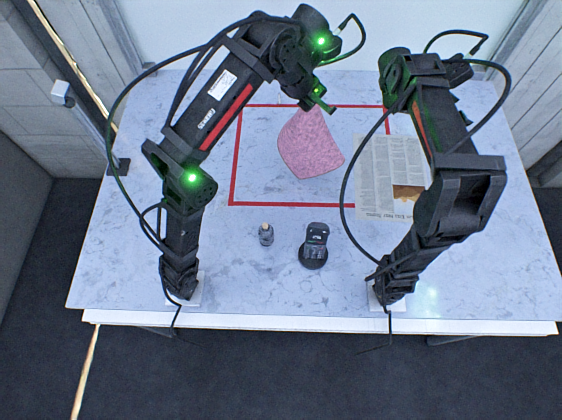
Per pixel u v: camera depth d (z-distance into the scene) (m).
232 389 1.479
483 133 1.040
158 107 1.114
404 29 1.025
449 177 0.424
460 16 0.980
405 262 0.576
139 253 0.886
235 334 1.583
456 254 0.867
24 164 1.756
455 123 0.476
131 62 1.122
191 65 0.409
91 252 0.890
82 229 1.843
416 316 0.800
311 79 0.616
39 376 1.514
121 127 1.080
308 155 0.854
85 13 1.160
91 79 1.438
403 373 1.493
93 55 1.325
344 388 1.472
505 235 0.887
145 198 0.960
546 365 1.491
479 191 0.472
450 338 1.313
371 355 1.530
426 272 0.848
